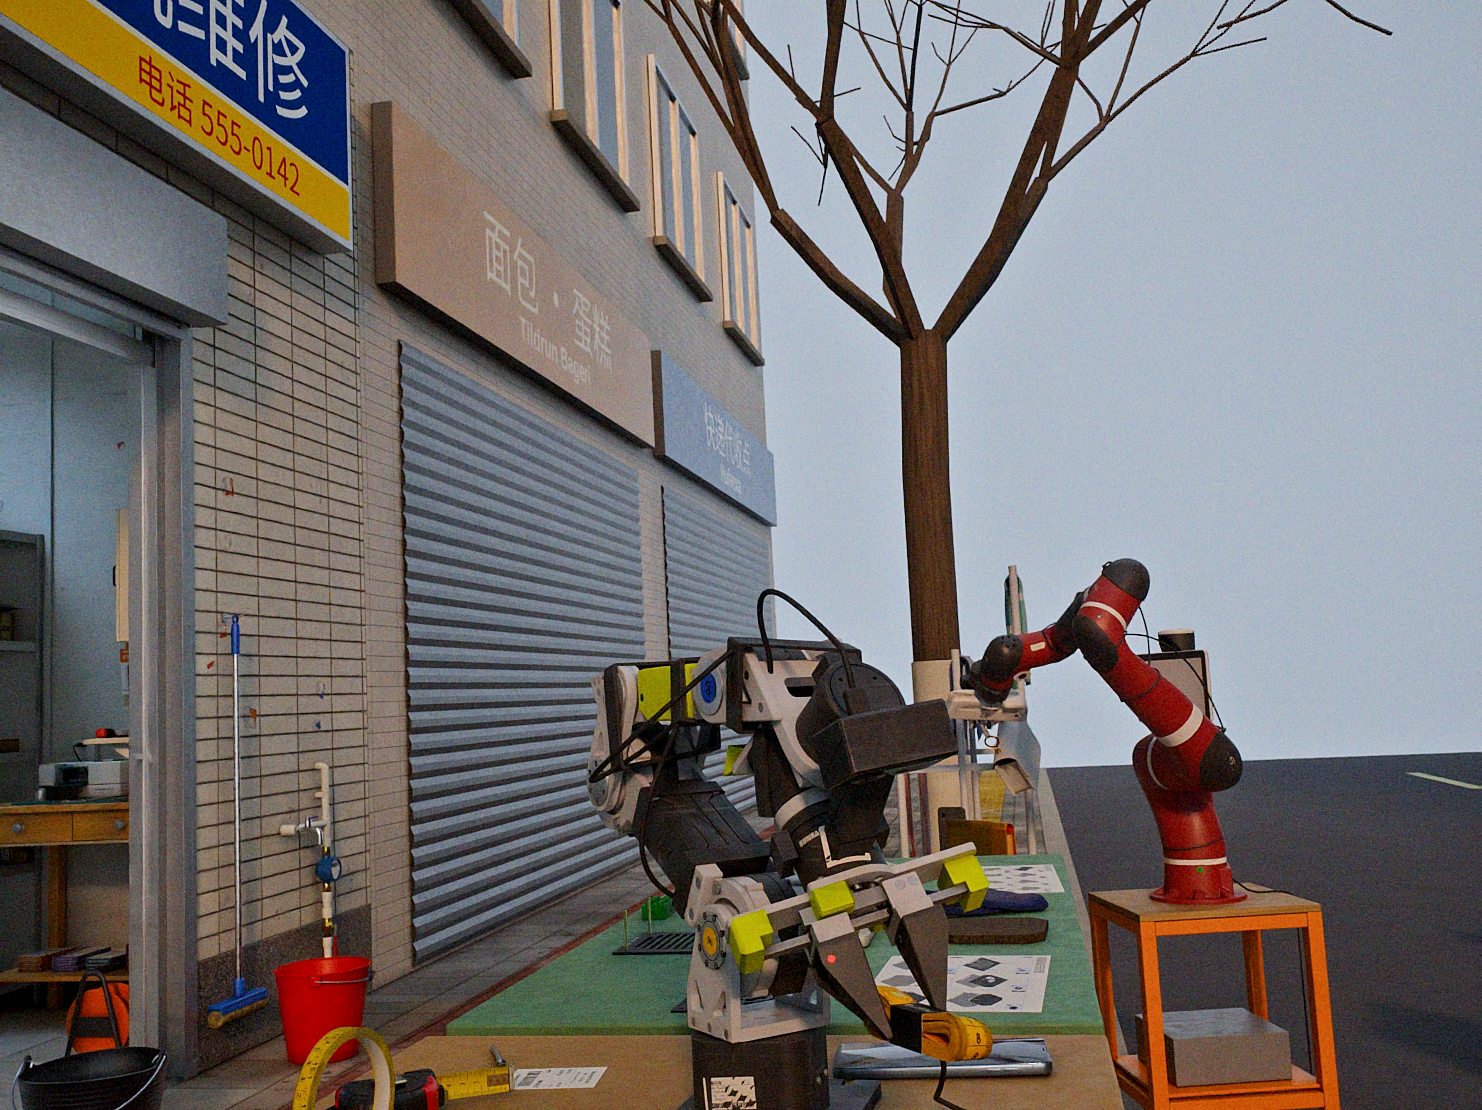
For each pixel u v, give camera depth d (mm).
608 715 1058
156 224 3998
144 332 4347
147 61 4010
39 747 5373
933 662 6306
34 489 5504
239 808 4351
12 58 3598
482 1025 1295
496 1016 1324
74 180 3653
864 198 6143
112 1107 3237
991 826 3266
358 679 5298
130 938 4146
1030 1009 1243
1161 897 3125
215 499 4434
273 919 4594
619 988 1424
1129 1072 3128
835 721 760
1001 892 1849
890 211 7559
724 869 967
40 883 5326
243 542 4573
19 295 3734
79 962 4915
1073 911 1761
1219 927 2981
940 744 766
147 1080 3302
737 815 1028
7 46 3534
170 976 4139
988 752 4614
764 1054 904
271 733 4660
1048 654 3289
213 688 4344
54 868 5249
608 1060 1140
